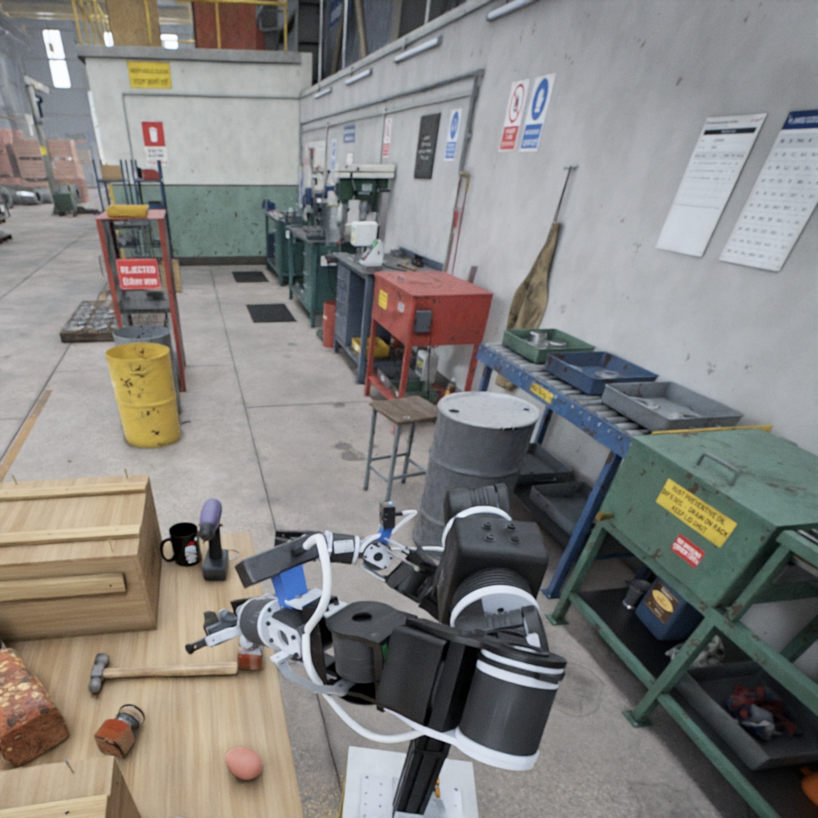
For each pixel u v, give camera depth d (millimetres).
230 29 8383
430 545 2753
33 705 938
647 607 2083
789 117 1782
